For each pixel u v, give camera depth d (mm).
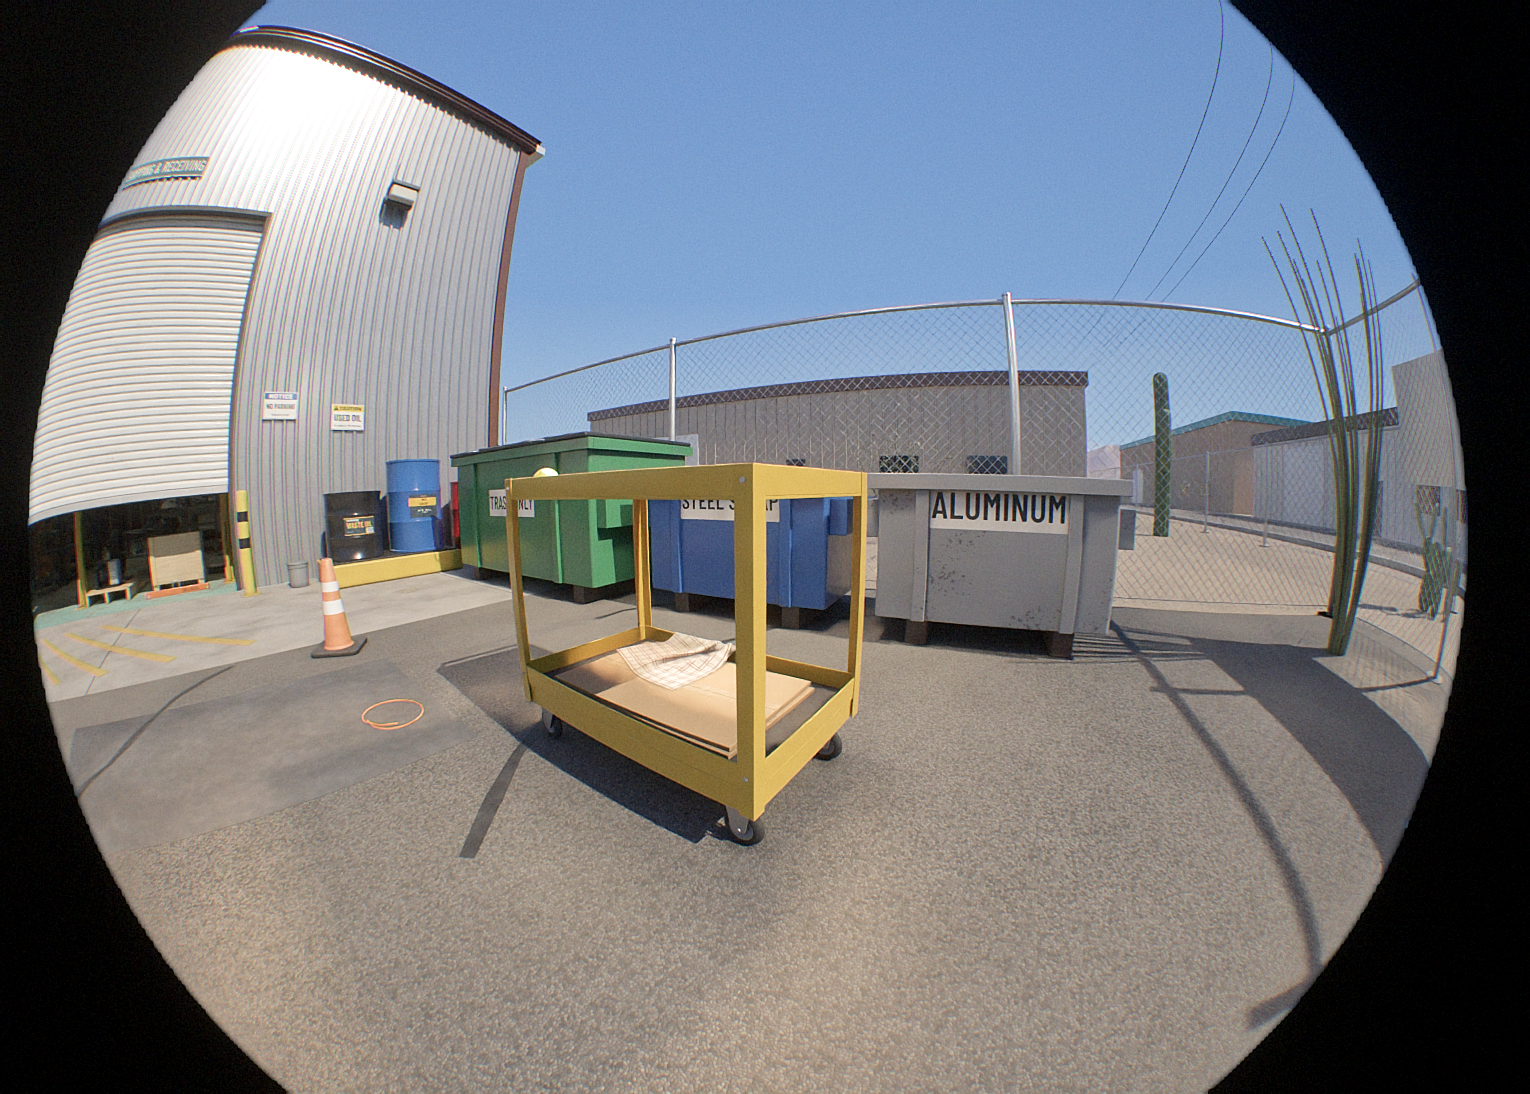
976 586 1846
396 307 3711
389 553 3503
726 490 703
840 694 1041
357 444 3594
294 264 2542
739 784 747
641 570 1562
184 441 1947
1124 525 1543
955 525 1868
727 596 2465
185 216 1200
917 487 1895
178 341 1672
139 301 1067
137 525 7609
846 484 981
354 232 3032
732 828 820
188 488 2043
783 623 2364
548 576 2904
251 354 2402
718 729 920
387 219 3322
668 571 2644
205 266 1692
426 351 4160
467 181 4051
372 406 3691
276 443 2802
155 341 1415
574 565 2756
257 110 1278
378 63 2228
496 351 4960
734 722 951
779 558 2266
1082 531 1583
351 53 1831
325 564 1613
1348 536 1003
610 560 2808
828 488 902
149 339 1337
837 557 2349
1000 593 1797
